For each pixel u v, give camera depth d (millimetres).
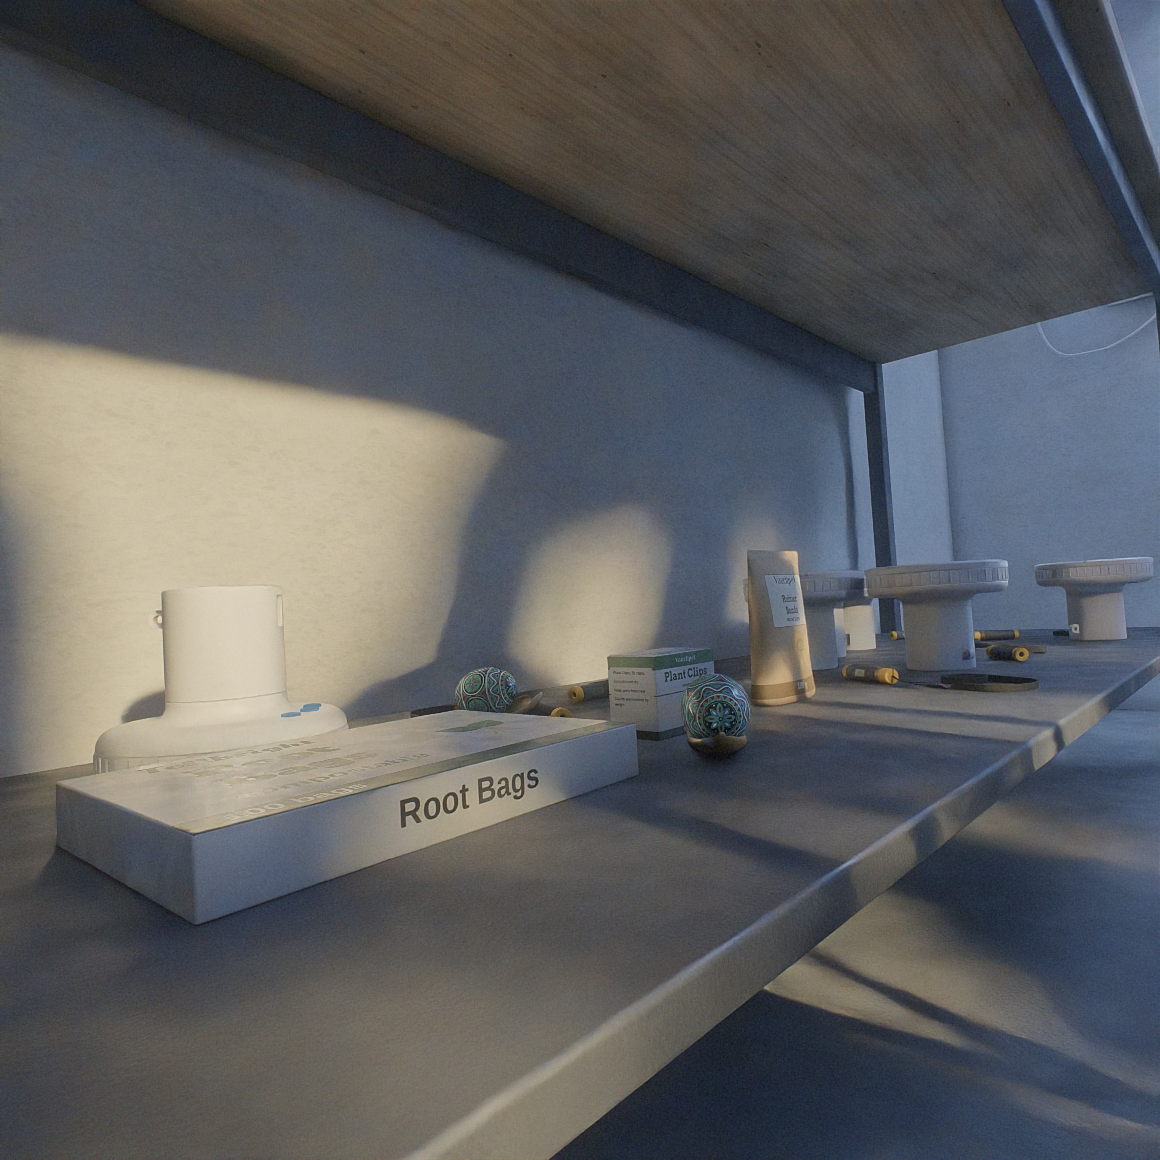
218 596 480
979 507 2201
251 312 748
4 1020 193
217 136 736
